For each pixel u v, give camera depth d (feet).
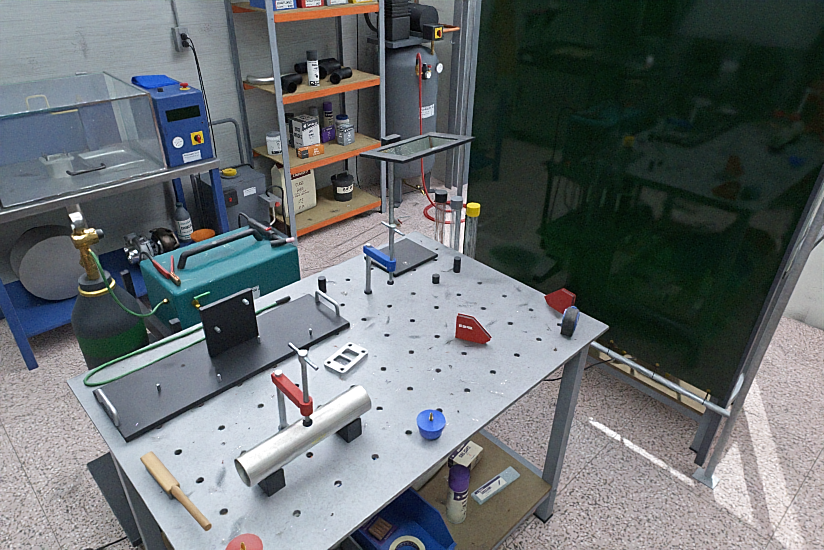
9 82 9.087
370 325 5.352
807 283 9.994
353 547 5.479
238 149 12.210
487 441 6.982
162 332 5.757
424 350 5.054
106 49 9.809
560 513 6.909
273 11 10.053
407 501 5.984
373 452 4.083
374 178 15.318
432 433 4.132
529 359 4.972
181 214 10.964
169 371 4.706
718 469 7.514
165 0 10.141
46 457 7.539
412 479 3.892
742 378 8.123
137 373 4.682
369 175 15.147
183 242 11.246
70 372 8.916
